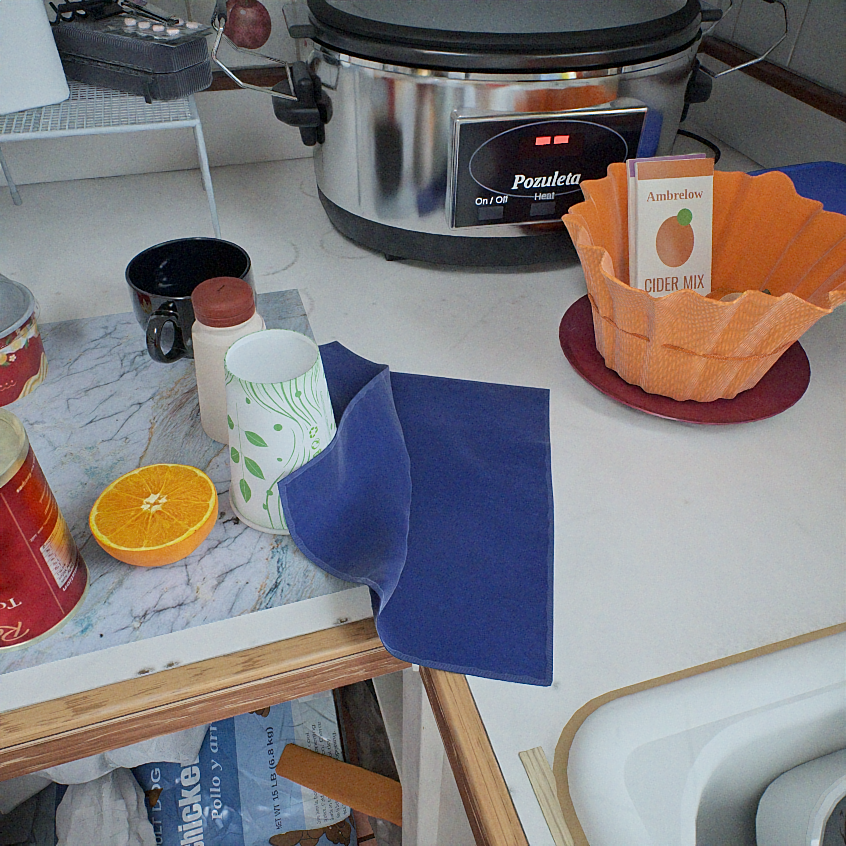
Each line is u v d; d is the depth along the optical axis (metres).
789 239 0.582
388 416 0.509
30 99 0.598
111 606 0.419
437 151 0.608
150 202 0.804
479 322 0.643
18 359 0.535
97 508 0.433
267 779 1.060
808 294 0.557
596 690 0.387
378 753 1.095
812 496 0.495
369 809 1.017
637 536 0.466
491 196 0.619
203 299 0.460
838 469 0.515
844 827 0.403
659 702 0.371
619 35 0.575
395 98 0.591
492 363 0.599
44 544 0.378
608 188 0.587
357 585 0.432
